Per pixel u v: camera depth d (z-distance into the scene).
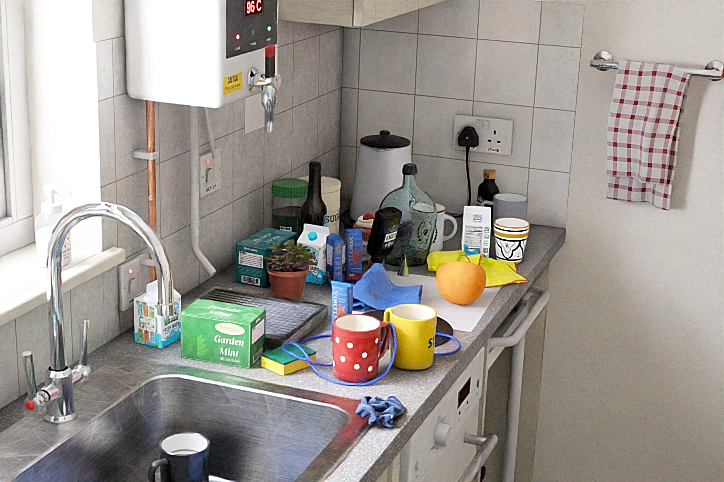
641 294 2.944
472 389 2.351
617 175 2.816
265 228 2.596
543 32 2.855
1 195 2.089
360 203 2.837
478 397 2.407
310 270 2.525
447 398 2.183
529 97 2.909
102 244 2.127
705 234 2.849
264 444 2.026
